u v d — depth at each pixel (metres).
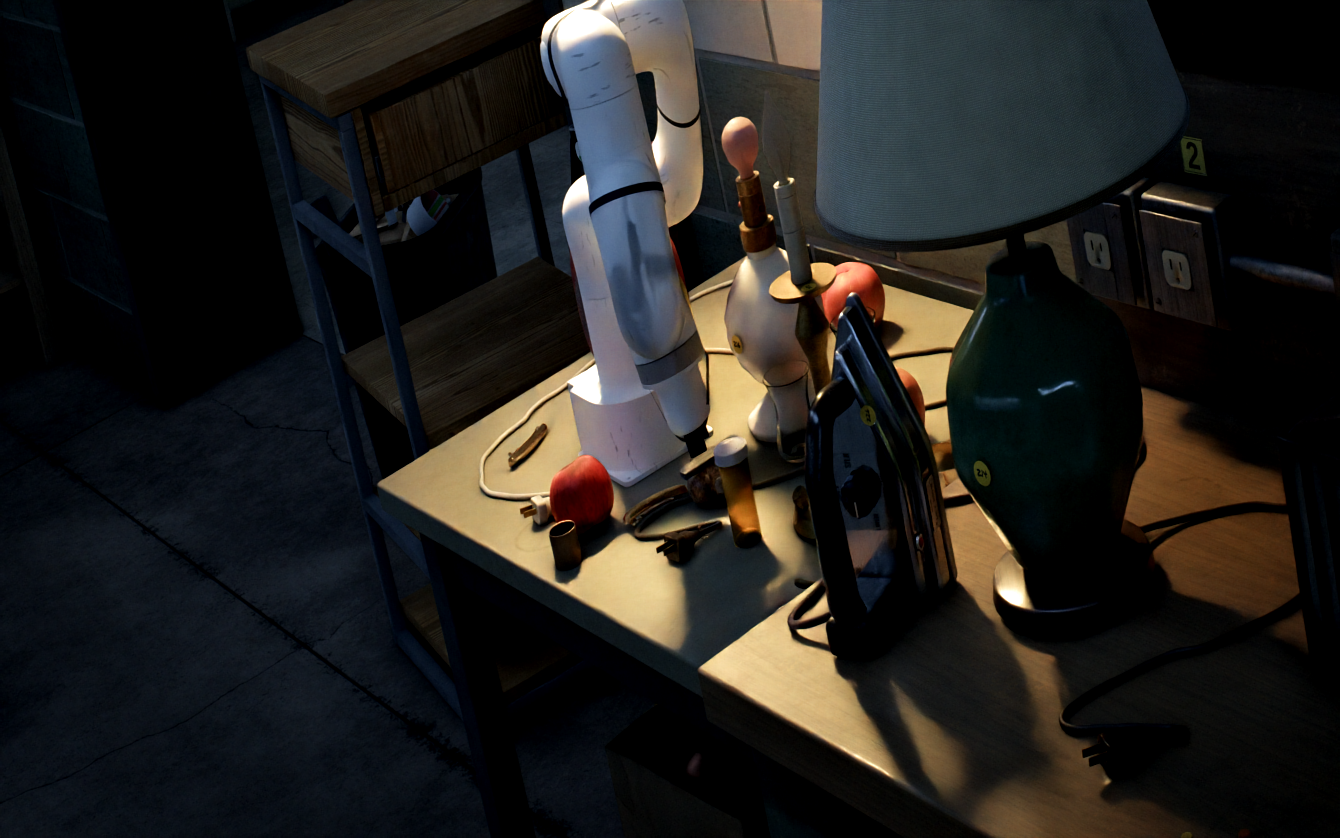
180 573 5.056
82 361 6.421
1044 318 1.973
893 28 1.855
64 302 6.430
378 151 3.888
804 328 2.492
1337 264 2.040
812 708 2.019
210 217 5.975
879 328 2.950
